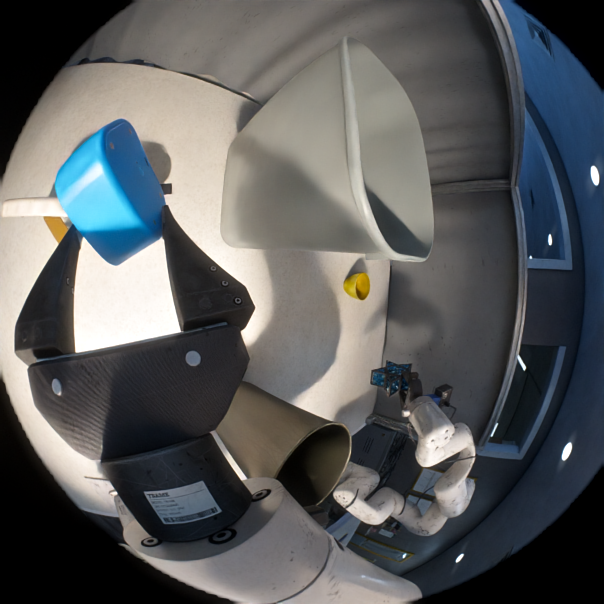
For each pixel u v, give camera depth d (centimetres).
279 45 25.5
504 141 42.6
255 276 51.0
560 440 43.9
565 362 81.2
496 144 46.1
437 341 88.5
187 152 34.9
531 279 118.6
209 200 40.7
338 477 31.8
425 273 95.4
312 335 66.4
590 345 54.2
